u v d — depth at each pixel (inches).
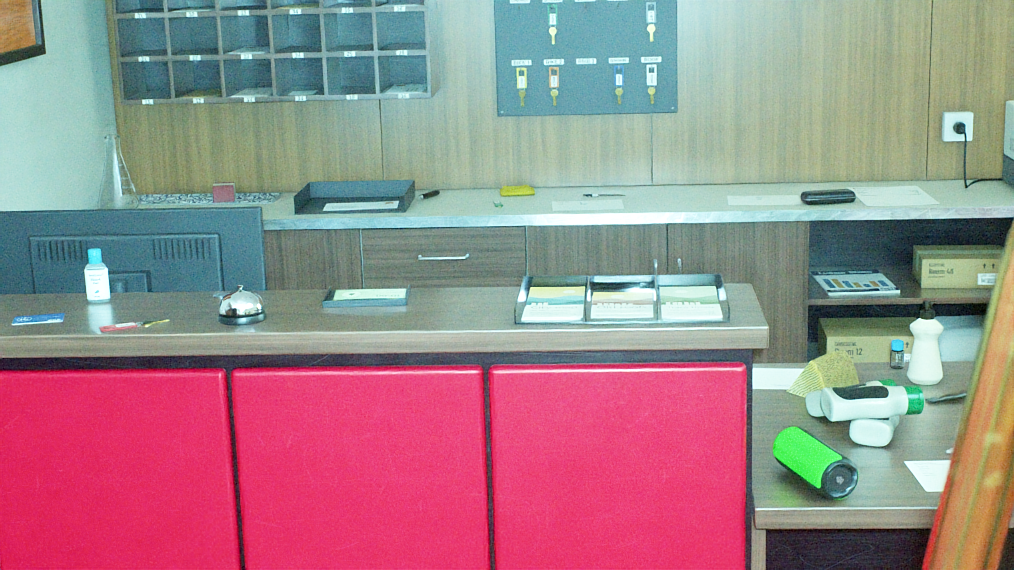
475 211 177.83
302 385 104.04
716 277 175.79
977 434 31.34
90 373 104.85
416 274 177.76
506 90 188.42
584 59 186.96
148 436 105.56
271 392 104.28
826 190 176.35
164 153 193.42
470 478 104.92
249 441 105.22
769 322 176.68
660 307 105.31
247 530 106.80
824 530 132.63
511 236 176.04
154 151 193.44
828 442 114.89
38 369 106.04
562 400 103.22
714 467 103.72
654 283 174.93
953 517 32.04
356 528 106.29
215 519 106.74
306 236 177.44
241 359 105.01
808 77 186.55
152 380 104.57
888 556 132.86
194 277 117.74
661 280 176.24
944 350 180.65
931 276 179.52
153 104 192.02
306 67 189.49
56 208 171.75
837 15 184.61
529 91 188.28
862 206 173.97
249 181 193.65
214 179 193.85
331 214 178.64
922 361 127.24
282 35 184.88
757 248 174.71
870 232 190.93
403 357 104.30
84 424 105.62
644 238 175.20
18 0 160.06
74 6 178.57
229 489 106.19
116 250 117.59
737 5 185.01
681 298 106.43
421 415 104.05
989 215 171.85
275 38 180.91
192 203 187.43
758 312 103.28
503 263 176.85
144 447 105.77
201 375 104.31
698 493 104.23
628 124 189.17
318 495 105.87
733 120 188.31
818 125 187.85
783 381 129.73
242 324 103.94
